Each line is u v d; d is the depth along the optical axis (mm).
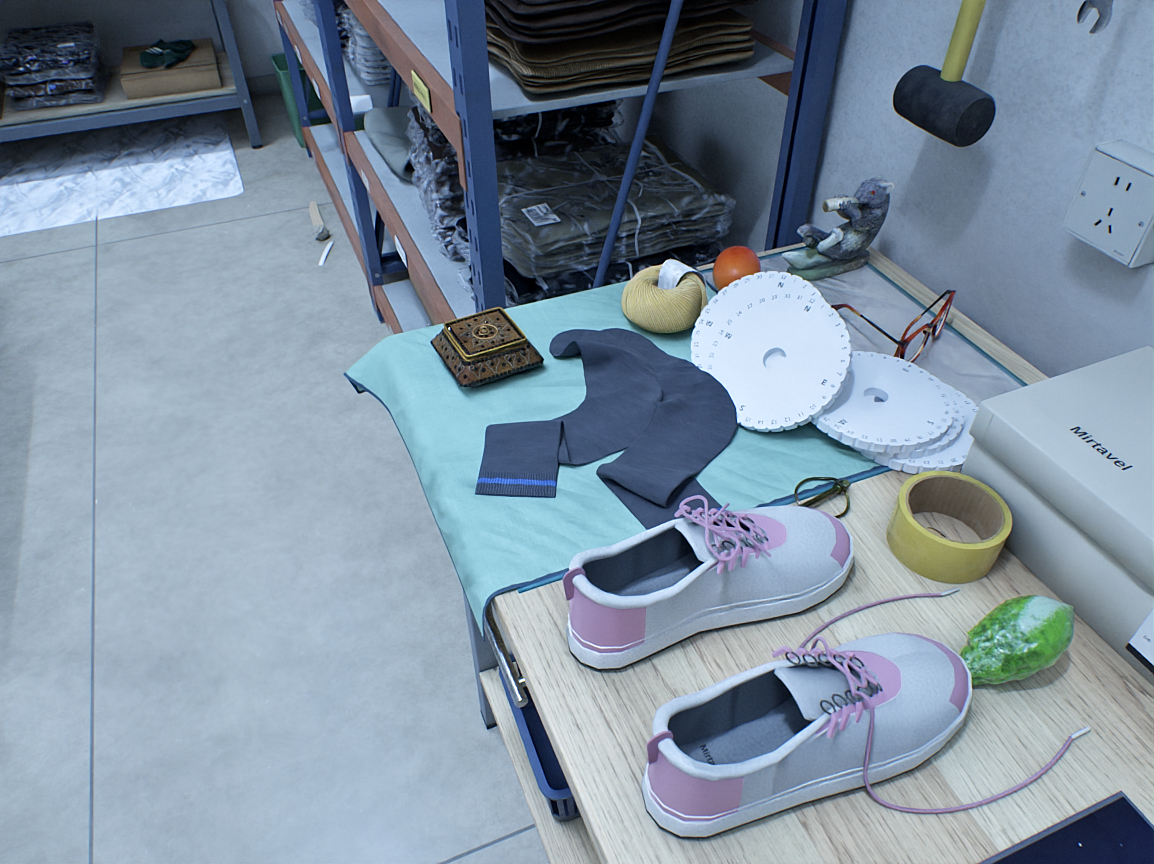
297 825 1365
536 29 974
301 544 1806
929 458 813
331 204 2963
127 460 2001
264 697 1536
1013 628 622
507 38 1070
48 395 2183
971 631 646
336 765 1440
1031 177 903
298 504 1893
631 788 586
